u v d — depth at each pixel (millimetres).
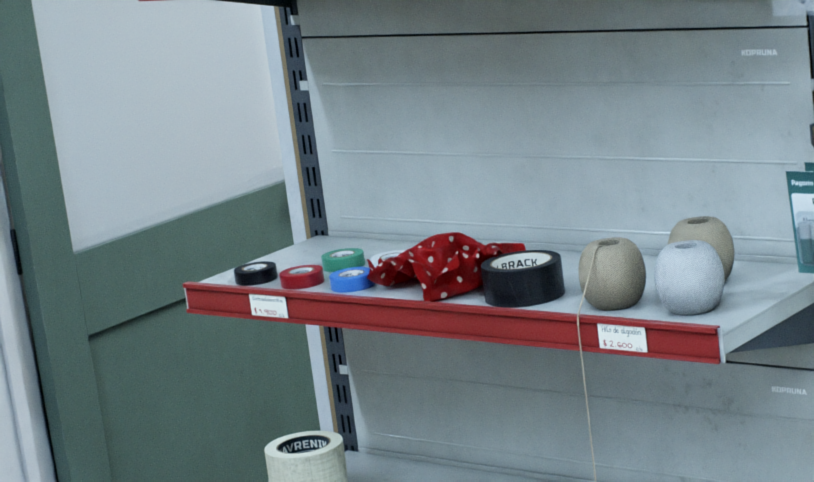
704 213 2761
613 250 2566
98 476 4222
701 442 2859
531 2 2851
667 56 2735
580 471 3008
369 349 3212
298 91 3172
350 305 2795
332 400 3418
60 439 4152
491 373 3068
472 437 3124
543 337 2599
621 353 2522
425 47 2989
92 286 4185
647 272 2743
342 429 3298
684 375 2849
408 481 3117
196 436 4453
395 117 3058
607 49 2792
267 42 3304
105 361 4240
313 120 3163
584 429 2984
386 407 3221
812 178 2391
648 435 2914
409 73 3020
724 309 2527
